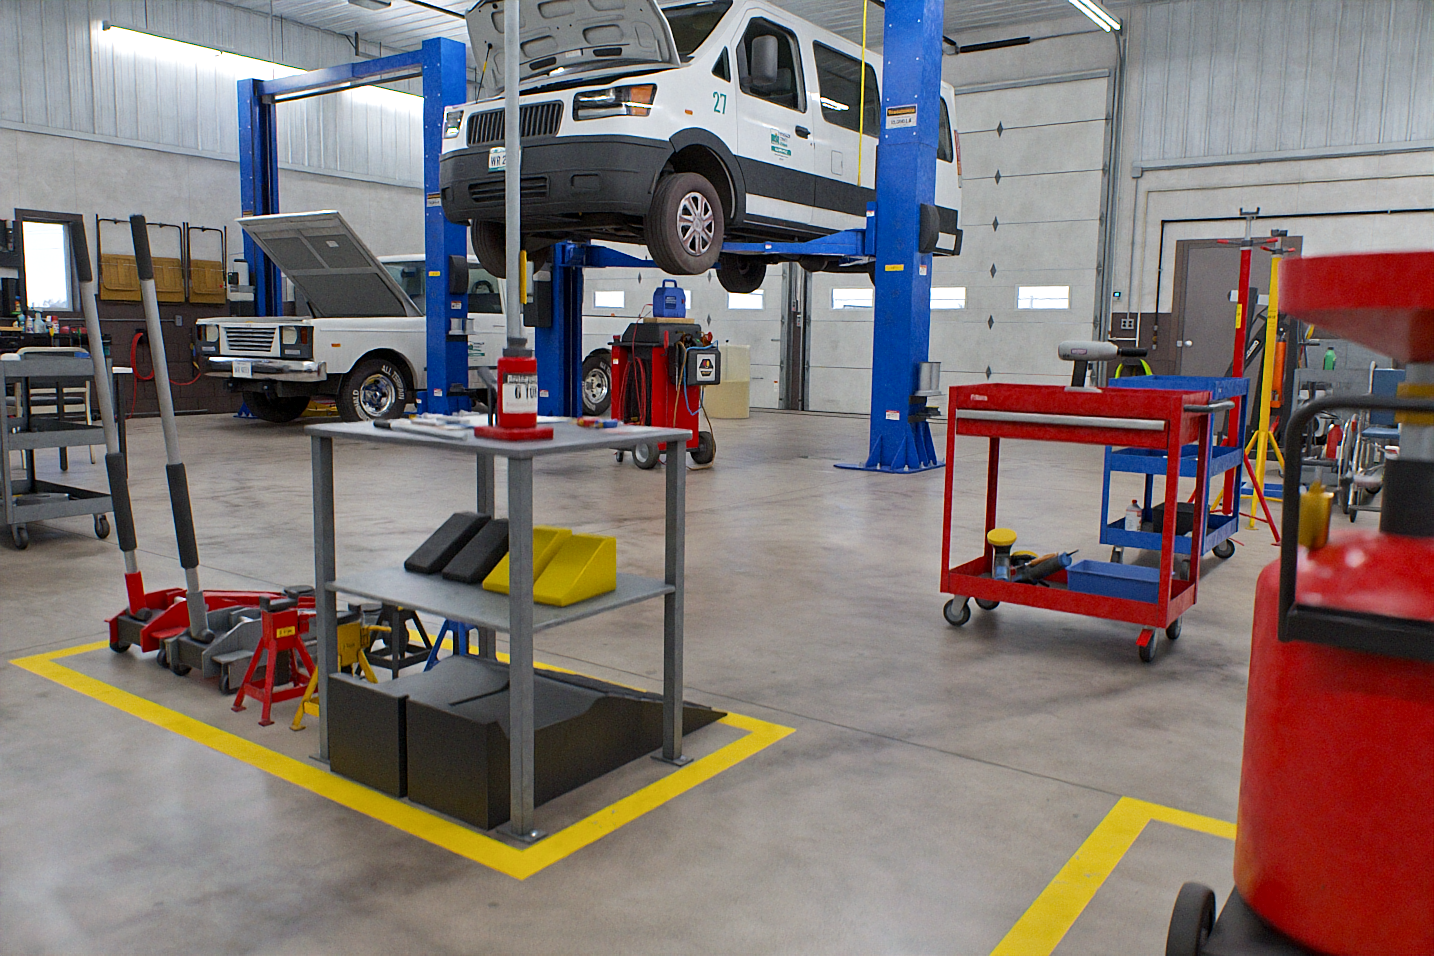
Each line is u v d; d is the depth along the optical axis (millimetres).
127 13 11602
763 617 3997
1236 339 5692
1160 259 12043
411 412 10665
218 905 1951
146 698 3024
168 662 3278
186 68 12164
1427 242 10638
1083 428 3535
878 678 3306
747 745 2749
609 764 2564
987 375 13301
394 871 2083
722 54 7973
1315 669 1575
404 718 2395
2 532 5377
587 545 2475
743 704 3054
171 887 2011
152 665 3318
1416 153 10625
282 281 12433
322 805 2366
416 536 5447
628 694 2682
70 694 3047
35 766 2549
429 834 2237
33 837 2197
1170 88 11862
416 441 2291
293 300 13482
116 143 11607
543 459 8797
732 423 12635
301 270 11526
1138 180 12139
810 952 1833
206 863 2102
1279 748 1637
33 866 2080
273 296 12477
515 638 2183
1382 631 1438
